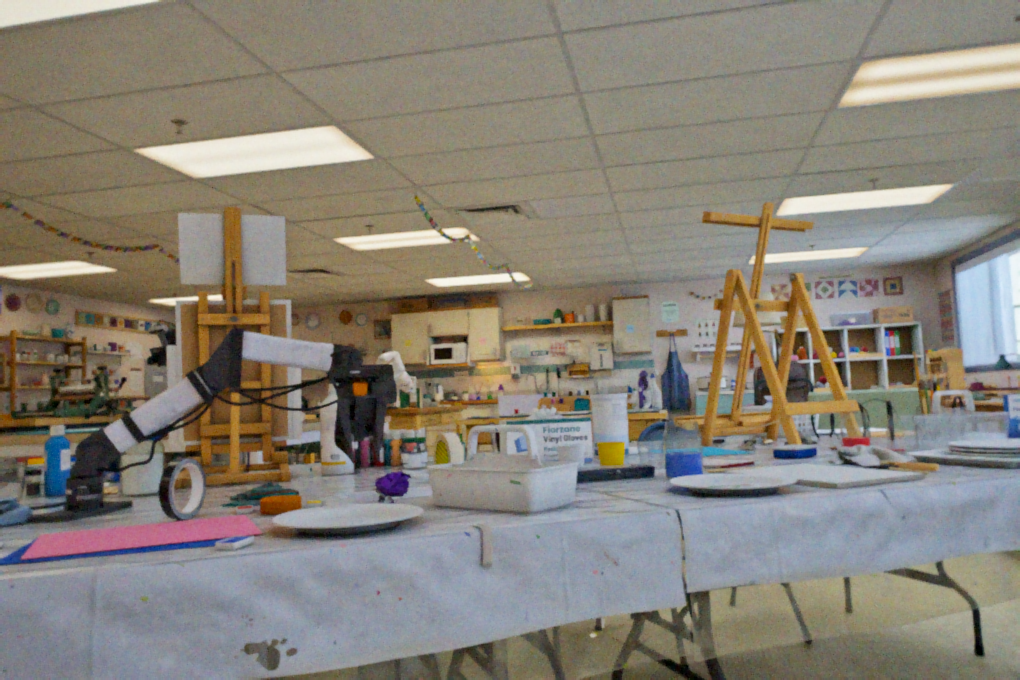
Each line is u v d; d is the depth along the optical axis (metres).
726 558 1.206
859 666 2.484
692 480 1.481
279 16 2.776
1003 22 3.050
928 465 1.584
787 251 7.971
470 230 6.383
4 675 0.869
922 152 4.727
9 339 7.809
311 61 3.149
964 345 8.359
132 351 9.882
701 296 9.669
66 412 5.436
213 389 1.505
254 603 0.966
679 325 9.702
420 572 1.042
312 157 4.369
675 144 4.386
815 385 9.034
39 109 3.530
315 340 10.727
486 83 3.433
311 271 8.281
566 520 1.142
